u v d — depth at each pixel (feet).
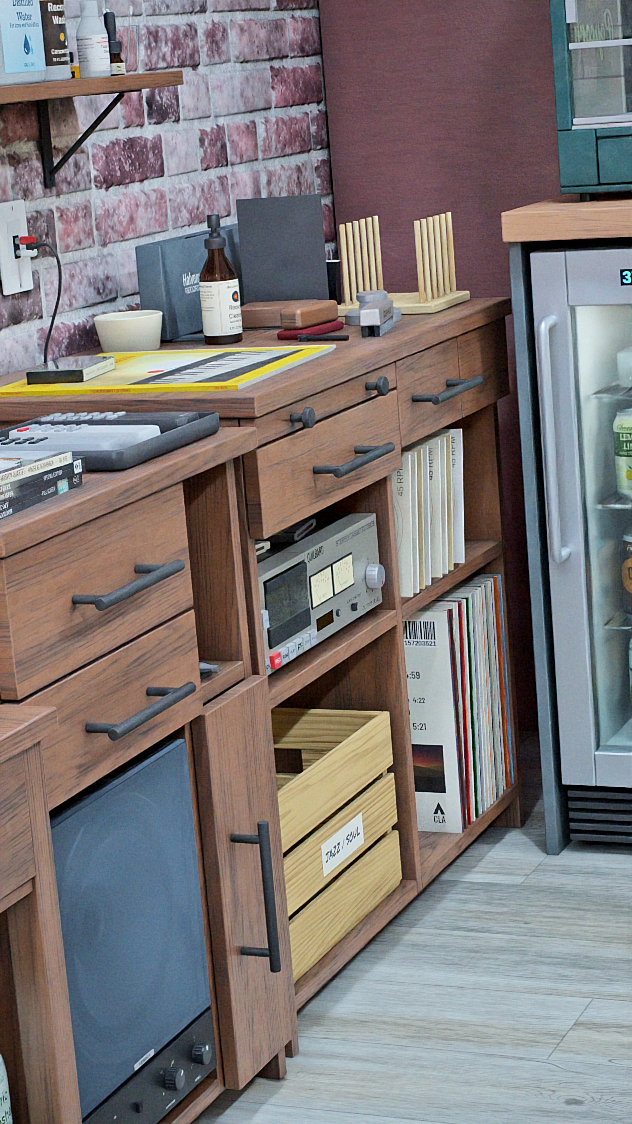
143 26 11.176
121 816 7.917
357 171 13.097
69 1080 7.197
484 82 12.715
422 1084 9.005
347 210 13.168
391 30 12.848
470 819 11.192
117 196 10.954
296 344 10.153
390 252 13.126
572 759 11.241
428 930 10.553
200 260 10.819
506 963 10.108
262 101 12.337
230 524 8.710
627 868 11.125
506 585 11.575
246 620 8.832
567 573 11.049
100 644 7.683
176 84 10.247
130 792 7.973
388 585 10.263
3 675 7.224
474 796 11.276
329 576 9.723
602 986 9.786
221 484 8.689
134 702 7.898
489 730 11.420
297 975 9.464
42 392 9.202
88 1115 7.758
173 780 8.258
